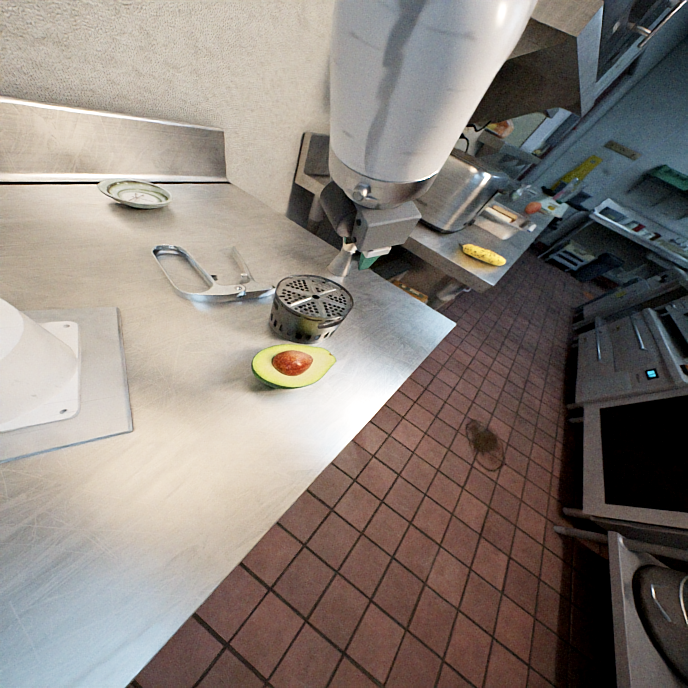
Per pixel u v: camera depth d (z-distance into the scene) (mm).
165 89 403
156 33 352
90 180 406
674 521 880
